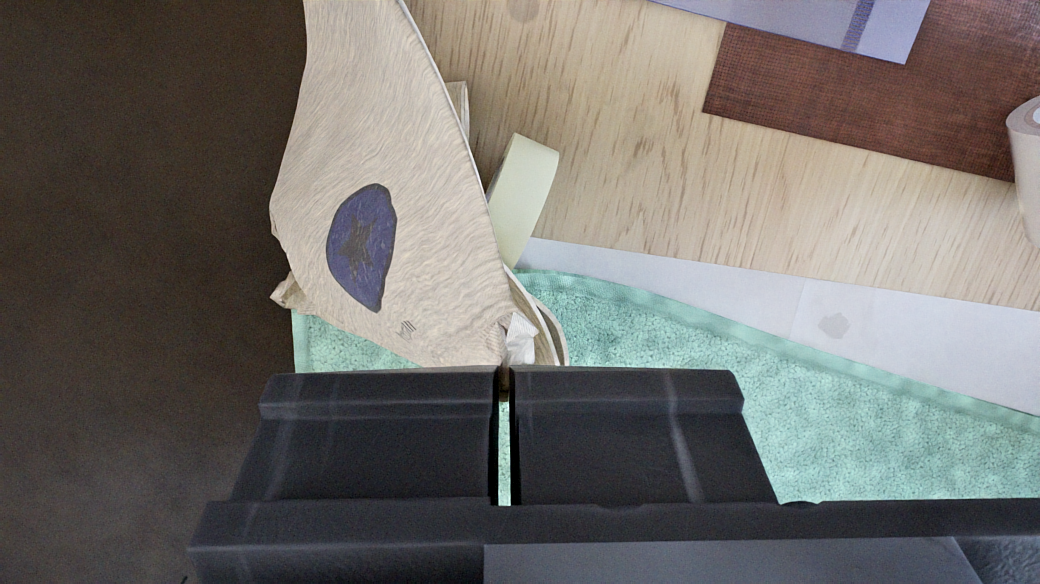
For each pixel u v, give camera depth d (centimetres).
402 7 23.0
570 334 32.3
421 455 7.1
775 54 29.1
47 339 118.5
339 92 31.1
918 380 34.0
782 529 6.0
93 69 105.7
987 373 33.9
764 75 29.3
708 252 31.8
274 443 7.2
